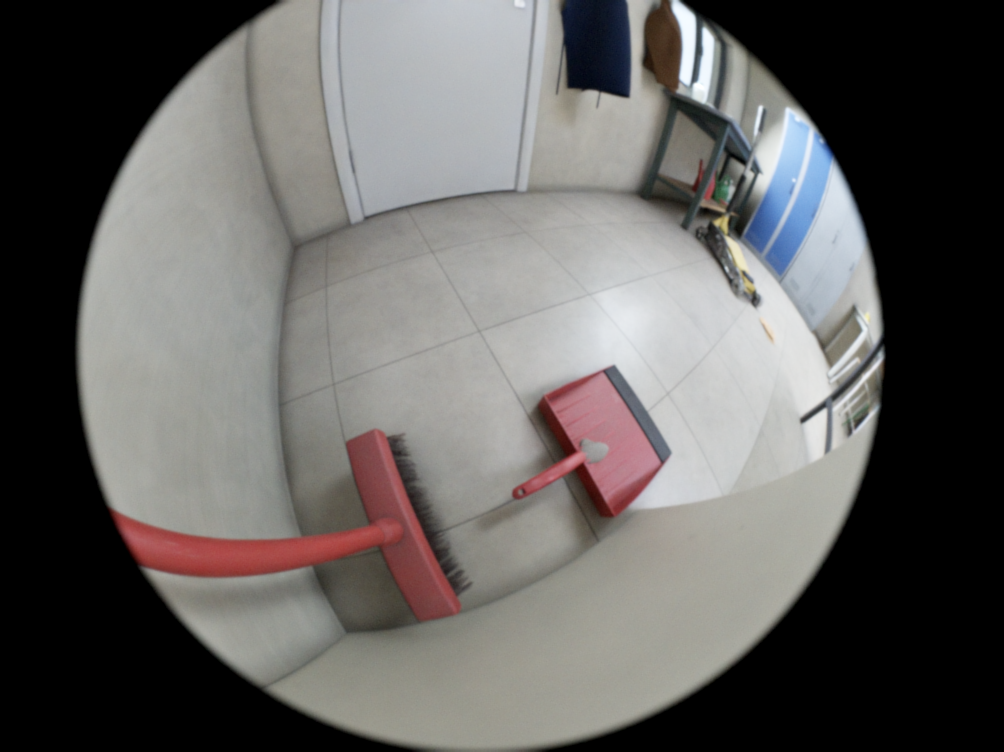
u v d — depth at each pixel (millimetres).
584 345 535
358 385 459
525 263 688
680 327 591
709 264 866
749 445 377
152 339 105
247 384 325
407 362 493
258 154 393
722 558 84
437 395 458
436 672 92
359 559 281
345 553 138
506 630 161
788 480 75
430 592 194
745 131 683
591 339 546
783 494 71
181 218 143
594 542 311
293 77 252
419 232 768
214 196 228
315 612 171
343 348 505
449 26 295
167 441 102
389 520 230
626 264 737
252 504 213
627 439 412
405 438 409
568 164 972
